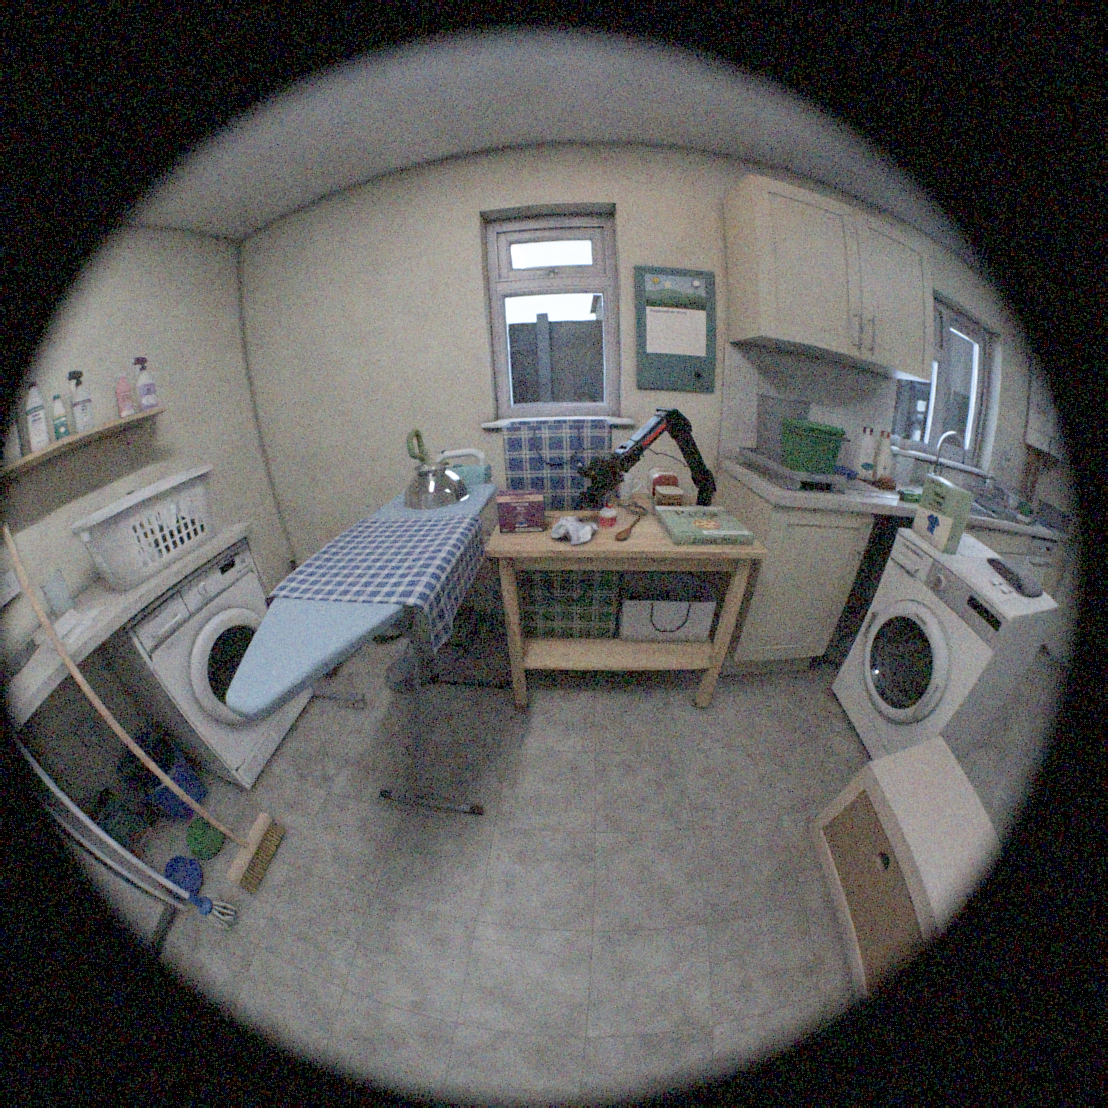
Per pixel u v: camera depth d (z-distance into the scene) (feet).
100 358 2.082
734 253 3.422
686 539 3.504
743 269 3.332
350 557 2.743
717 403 4.783
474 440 5.481
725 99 1.516
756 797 3.307
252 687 1.459
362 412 5.373
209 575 3.208
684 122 2.193
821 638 4.388
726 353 4.374
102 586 2.448
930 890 0.962
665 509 4.162
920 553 2.763
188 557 2.924
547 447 4.205
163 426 3.502
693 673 5.253
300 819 3.226
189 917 1.661
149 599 2.324
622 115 2.266
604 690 5.124
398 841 3.162
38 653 1.285
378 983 1.749
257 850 2.592
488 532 6.231
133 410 2.680
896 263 2.342
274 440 5.699
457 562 2.740
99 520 1.827
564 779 3.887
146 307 2.518
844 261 2.618
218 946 1.527
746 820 3.087
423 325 4.643
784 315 3.217
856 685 3.824
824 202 2.227
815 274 2.837
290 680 1.527
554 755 4.200
